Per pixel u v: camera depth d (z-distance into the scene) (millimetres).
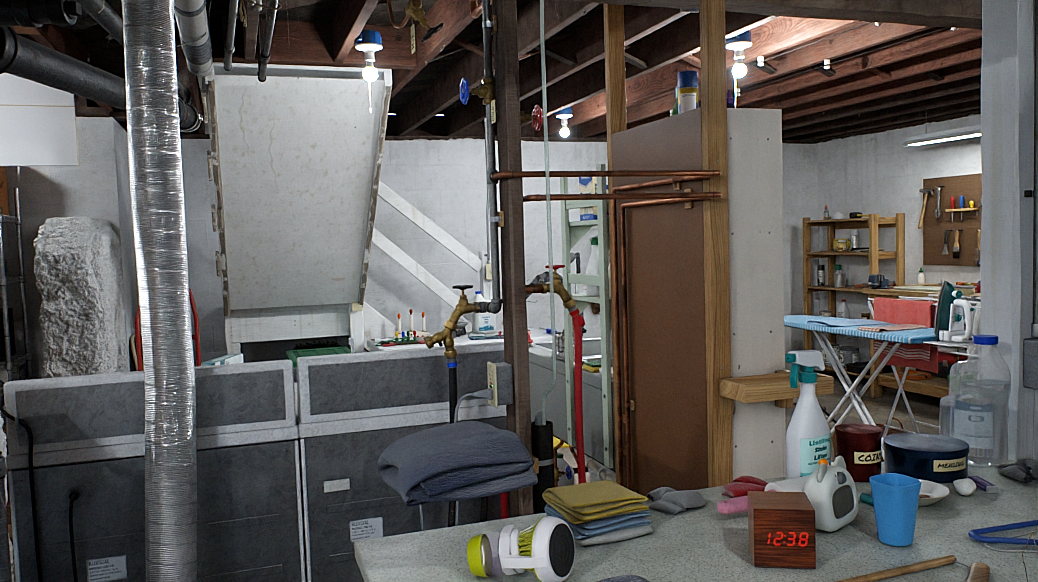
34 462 1996
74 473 2026
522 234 2088
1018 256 1707
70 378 2017
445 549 1317
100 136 5023
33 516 1985
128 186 5626
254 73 4111
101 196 5042
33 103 3095
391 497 2289
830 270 7823
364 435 2258
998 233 1738
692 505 1454
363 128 4388
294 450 2202
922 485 1511
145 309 1948
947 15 2836
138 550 2083
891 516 1258
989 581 1132
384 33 3987
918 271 6894
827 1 2669
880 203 7259
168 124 1934
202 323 6226
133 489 2072
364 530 2267
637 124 7053
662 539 1329
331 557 2242
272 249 4950
